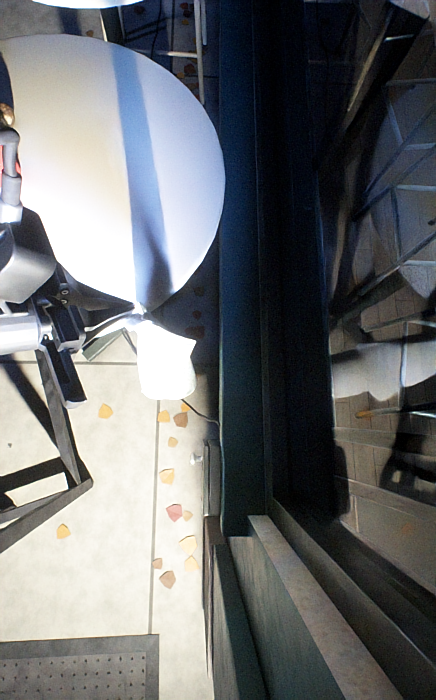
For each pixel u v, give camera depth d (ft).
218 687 2.027
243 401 1.955
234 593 1.968
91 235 1.493
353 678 0.697
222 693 1.779
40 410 3.631
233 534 1.800
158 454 3.594
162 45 4.790
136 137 1.615
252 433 1.918
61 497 2.671
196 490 3.535
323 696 0.752
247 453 1.893
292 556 1.297
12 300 0.572
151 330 1.103
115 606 3.271
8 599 3.240
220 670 1.914
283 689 1.072
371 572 0.901
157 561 3.365
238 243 2.172
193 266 1.493
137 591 3.308
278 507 1.596
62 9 4.841
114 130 1.617
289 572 1.165
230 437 1.908
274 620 1.200
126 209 1.530
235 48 2.519
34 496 3.446
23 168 1.549
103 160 1.579
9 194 0.447
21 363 3.729
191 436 3.651
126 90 1.671
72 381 0.760
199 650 3.227
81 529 3.402
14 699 3.044
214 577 2.519
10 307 0.660
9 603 3.233
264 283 2.002
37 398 3.657
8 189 0.440
